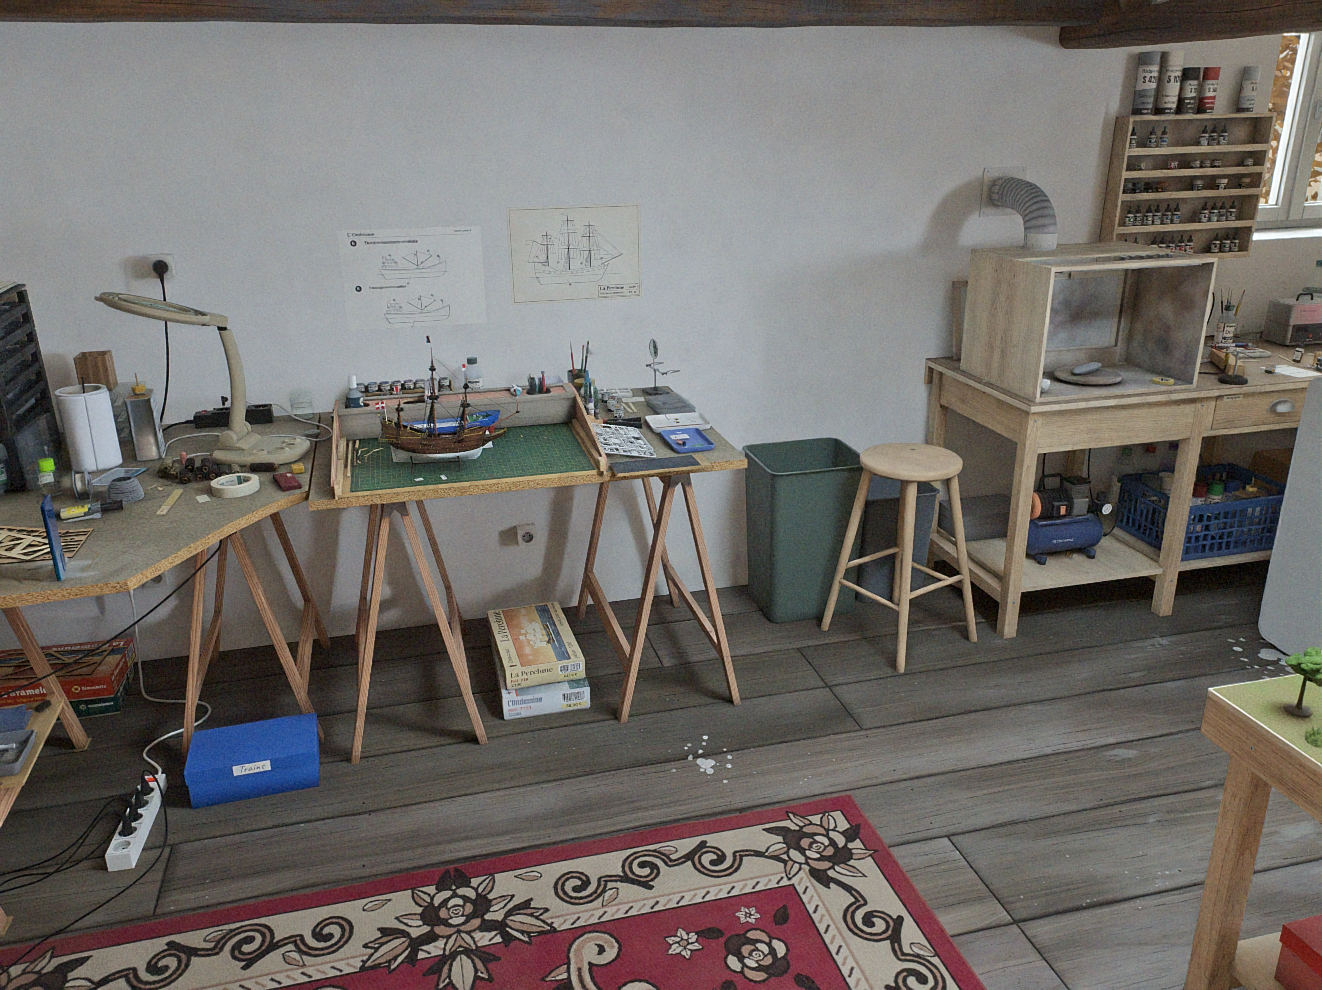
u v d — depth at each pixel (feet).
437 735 9.655
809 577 11.499
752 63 10.568
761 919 7.408
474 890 7.719
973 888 7.712
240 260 9.980
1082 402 10.373
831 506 11.237
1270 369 11.219
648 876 7.829
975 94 11.266
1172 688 10.279
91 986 6.952
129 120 9.376
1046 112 11.539
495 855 8.106
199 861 8.099
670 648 11.131
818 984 6.864
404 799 8.771
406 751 9.450
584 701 9.994
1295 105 13.172
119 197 9.555
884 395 12.202
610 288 10.960
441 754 9.371
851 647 11.103
